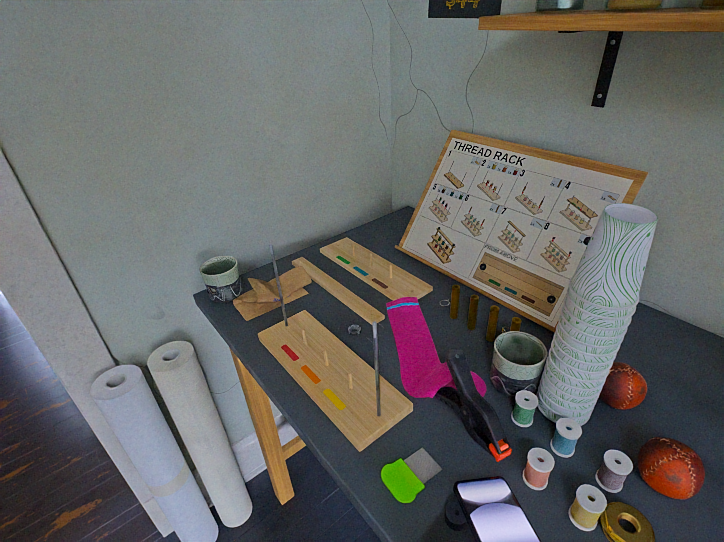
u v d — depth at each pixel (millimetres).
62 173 782
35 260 795
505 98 933
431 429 618
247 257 1119
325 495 1396
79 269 866
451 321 824
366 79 1136
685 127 698
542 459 529
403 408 631
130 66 784
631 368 613
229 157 977
